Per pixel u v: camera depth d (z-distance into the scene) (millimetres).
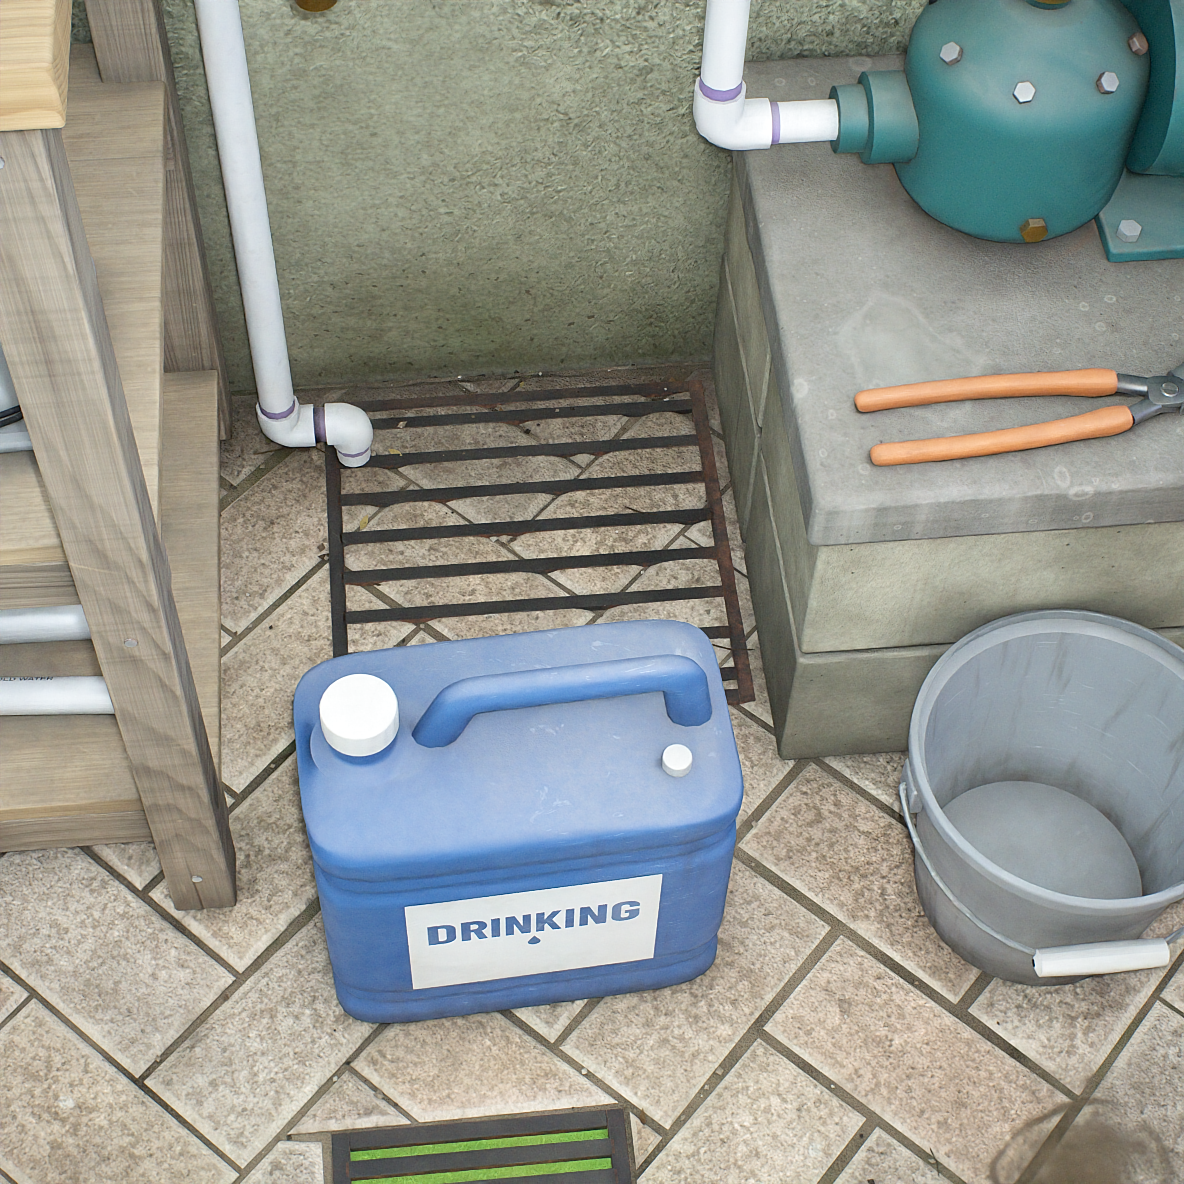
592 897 1354
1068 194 1375
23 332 1013
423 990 1440
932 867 1397
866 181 1475
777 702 1590
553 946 1405
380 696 1276
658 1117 1450
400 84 1541
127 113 1425
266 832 1562
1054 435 1335
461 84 1547
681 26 1524
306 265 1686
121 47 1417
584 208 1665
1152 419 1361
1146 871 1542
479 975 1425
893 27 1544
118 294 1334
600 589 1692
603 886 1344
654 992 1498
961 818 1576
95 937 1512
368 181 1619
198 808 1404
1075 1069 1472
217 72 1368
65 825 1494
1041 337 1398
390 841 1278
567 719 1327
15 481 1250
